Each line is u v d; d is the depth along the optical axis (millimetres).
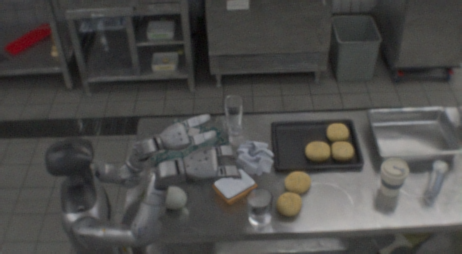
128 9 3267
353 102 3640
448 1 3296
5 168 3258
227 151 1416
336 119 2132
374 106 3600
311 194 1865
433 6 3320
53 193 3091
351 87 3768
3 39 4059
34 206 3016
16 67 3752
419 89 3727
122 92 3811
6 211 2990
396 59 3635
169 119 2197
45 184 3147
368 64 3714
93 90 3841
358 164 1938
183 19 3396
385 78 3836
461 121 2083
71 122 3586
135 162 1747
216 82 3862
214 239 1762
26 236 2851
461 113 2064
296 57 3626
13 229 2889
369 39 3880
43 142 3433
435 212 1777
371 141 2057
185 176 1373
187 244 2159
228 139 2094
